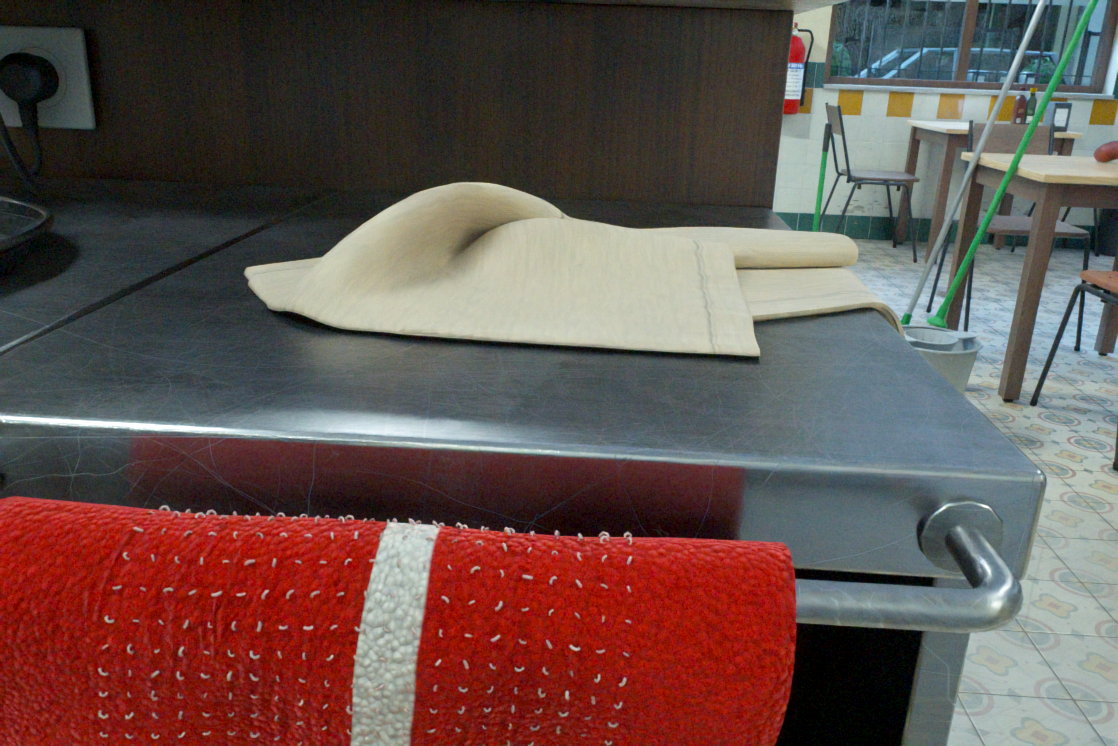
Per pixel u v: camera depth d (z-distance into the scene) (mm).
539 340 386
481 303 435
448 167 808
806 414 324
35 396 315
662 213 745
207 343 378
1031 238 2858
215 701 250
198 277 485
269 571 244
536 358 374
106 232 592
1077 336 3586
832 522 292
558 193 809
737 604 238
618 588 240
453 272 491
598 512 296
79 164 826
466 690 242
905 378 366
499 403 324
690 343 386
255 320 412
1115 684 1627
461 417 311
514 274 481
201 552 247
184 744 256
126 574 245
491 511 298
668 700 240
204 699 250
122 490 304
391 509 300
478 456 292
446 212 485
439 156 805
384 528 252
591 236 489
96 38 790
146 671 246
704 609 238
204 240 578
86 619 244
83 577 245
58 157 825
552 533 299
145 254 534
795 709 534
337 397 324
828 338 417
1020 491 285
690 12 755
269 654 242
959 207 5702
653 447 292
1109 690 1610
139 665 246
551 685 242
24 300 431
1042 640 1746
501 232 499
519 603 240
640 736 246
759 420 317
